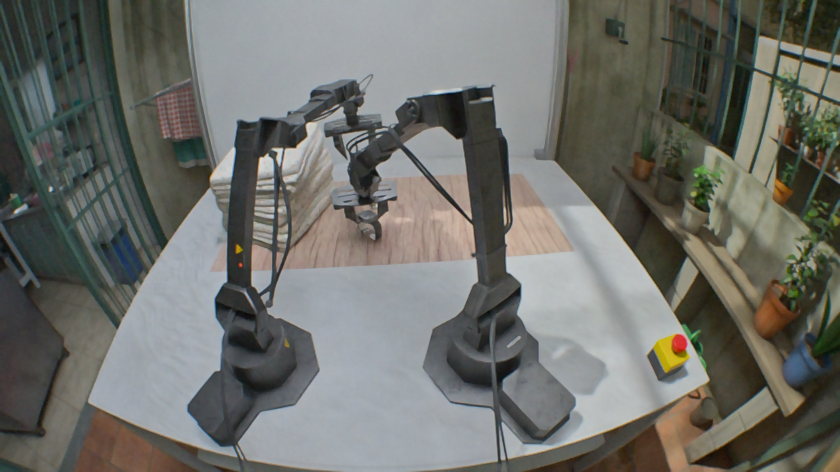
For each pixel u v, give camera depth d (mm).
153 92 1364
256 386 473
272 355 467
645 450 876
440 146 1226
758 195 753
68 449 599
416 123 409
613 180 1918
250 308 438
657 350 478
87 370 1034
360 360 559
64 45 884
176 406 428
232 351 465
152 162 1653
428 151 1235
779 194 630
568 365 528
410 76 1053
